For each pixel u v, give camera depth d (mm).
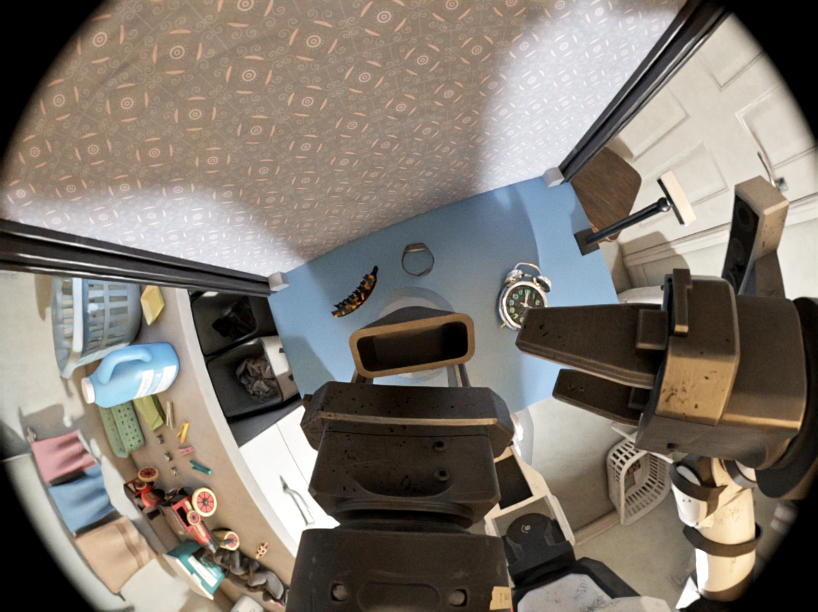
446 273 584
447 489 86
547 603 185
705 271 648
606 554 856
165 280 298
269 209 336
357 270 602
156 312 413
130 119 90
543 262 565
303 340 611
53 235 91
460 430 114
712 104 288
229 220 310
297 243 491
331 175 325
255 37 98
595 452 1191
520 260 570
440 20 133
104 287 316
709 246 590
